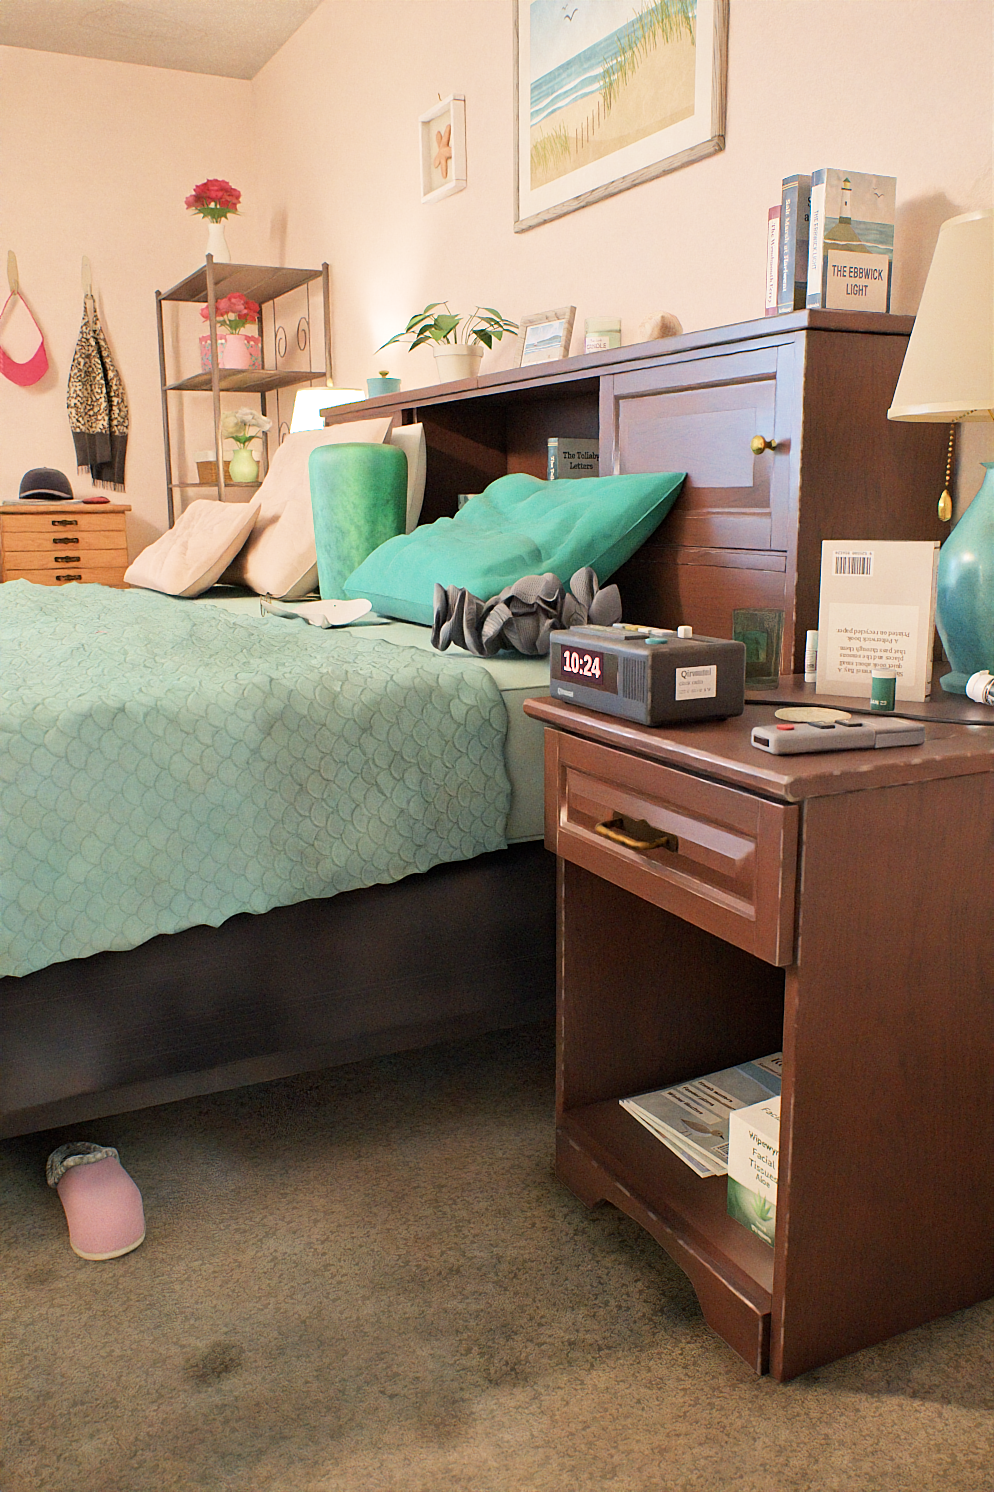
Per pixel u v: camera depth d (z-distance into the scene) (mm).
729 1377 1258
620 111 2496
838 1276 1259
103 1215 1450
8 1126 1407
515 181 2896
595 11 2541
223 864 1446
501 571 1878
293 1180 1628
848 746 1198
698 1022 1699
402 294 3590
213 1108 1822
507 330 2934
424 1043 1635
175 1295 1395
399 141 3507
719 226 2273
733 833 1209
